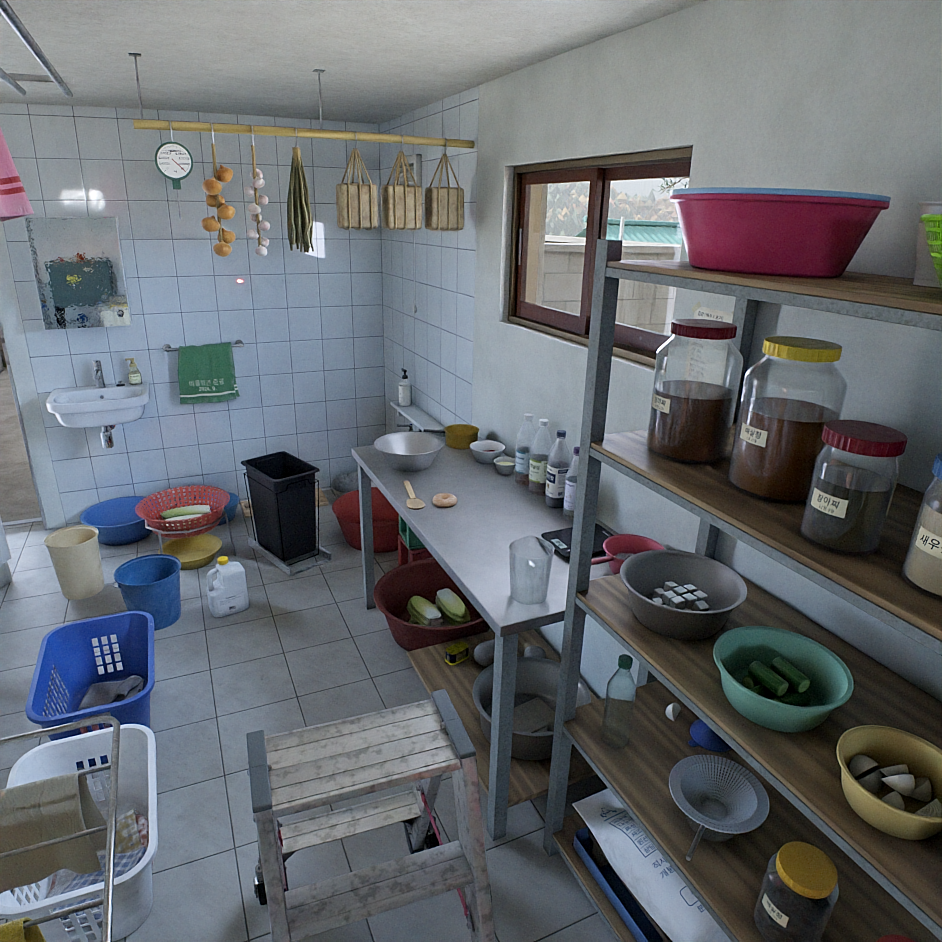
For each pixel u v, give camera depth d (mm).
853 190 1250
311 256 3863
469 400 3098
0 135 1281
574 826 1882
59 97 2896
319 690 2551
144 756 1966
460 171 2854
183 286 3626
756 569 1616
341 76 2475
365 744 1306
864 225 1021
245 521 3934
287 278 3849
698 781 1446
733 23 1444
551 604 1723
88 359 3545
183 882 1776
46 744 1882
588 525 1501
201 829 1941
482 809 2048
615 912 1637
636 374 1946
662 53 1659
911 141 1134
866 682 1262
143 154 3326
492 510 2269
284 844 1589
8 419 5722
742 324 1496
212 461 4030
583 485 1465
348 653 2775
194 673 2618
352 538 3602
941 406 1156
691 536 1820
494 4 1593
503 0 1561
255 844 1902
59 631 2421
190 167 2291
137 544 3621
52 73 1608
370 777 1228
